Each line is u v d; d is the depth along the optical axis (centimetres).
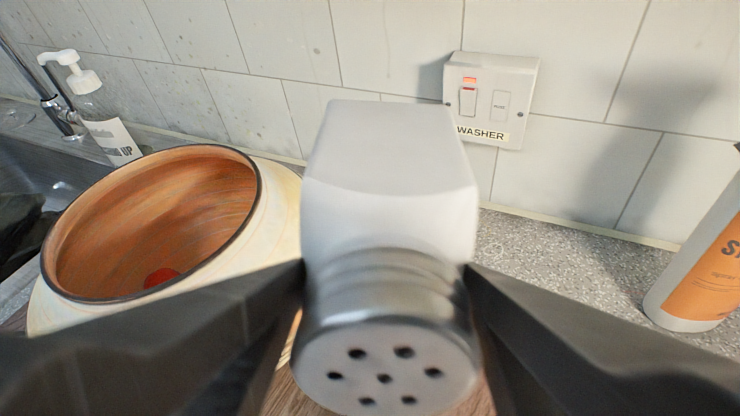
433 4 38.4
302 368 7.8
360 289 7.4
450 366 7.6
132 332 5.3
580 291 43.1
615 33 33.7
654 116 37.0
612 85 36.7
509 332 7.1
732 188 28.8
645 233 46.2
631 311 40.9
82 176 78.0
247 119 62.7
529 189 48.9
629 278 43.6
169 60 60.8
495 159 47.9
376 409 8.7
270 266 9.0
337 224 9.1
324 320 7.2
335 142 11.3
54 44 71.2
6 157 85.9
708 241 31.4
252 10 47.9
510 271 45.9
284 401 37.9
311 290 8.6
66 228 33.6
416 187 9.6
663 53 33.3
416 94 46.3
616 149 40.7
